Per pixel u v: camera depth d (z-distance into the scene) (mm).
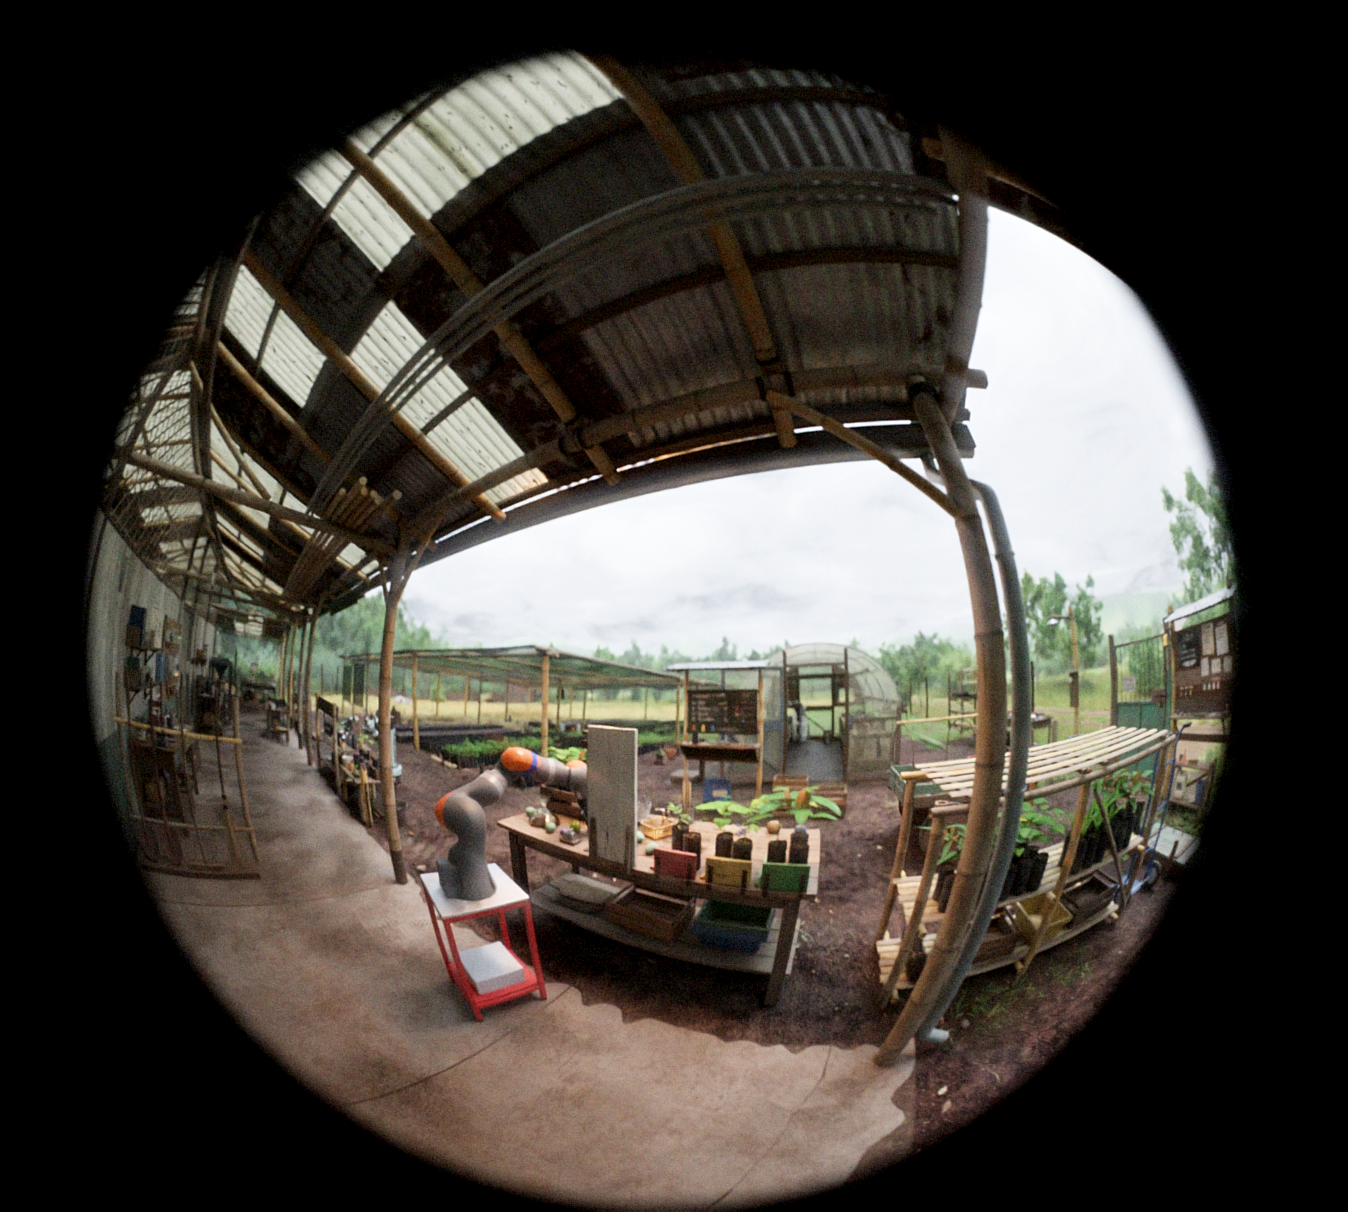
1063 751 855
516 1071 493
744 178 285
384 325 896
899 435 1207
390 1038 378
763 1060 623
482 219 550
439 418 1454
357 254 455
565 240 469
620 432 1380
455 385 1324
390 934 1120
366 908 1248
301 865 1264
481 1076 399
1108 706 4263
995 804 577
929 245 429
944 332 738
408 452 1738
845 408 1261
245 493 956
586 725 13512
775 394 1070
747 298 826
